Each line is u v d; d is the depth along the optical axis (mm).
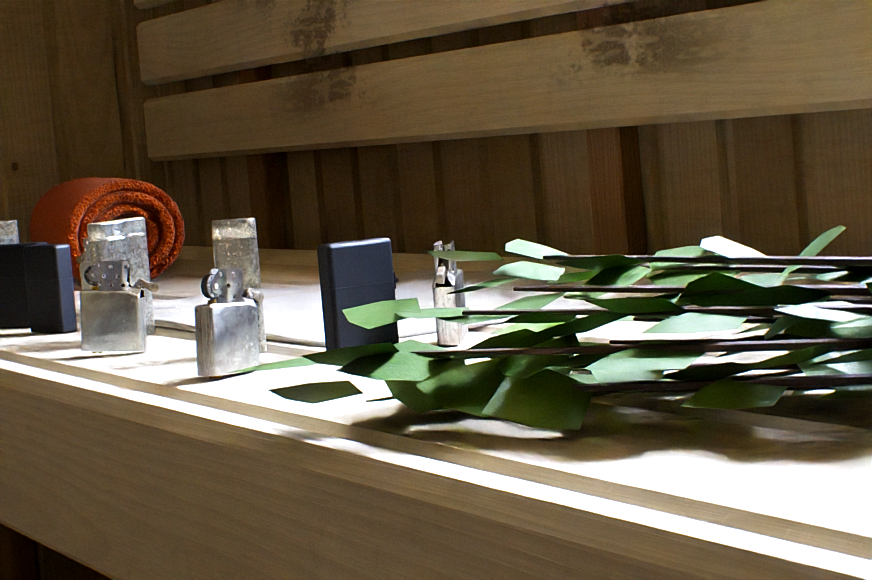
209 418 749
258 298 898
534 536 524
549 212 1571
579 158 1523
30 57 2247
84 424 867
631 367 604
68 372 983
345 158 1893
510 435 647
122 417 820
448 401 655
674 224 1420
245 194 2124
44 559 2275
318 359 659
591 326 659
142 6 2228
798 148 1292
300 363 676
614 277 703
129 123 2318
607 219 1459
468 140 1675
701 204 1388
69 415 885
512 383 645
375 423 700
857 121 1232
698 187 1389
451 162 1706
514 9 1500
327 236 1965
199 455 743
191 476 754
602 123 1414
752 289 632
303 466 658
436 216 1742
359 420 711
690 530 477
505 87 1525
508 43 1522
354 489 623
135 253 1104
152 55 2206
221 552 734
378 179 1836
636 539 487
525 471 589
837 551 459
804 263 664
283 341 1011
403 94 1678
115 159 2304
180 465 763
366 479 617
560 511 521
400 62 1681
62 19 2265
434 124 1635
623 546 489
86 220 1547
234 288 879
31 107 2250
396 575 603
